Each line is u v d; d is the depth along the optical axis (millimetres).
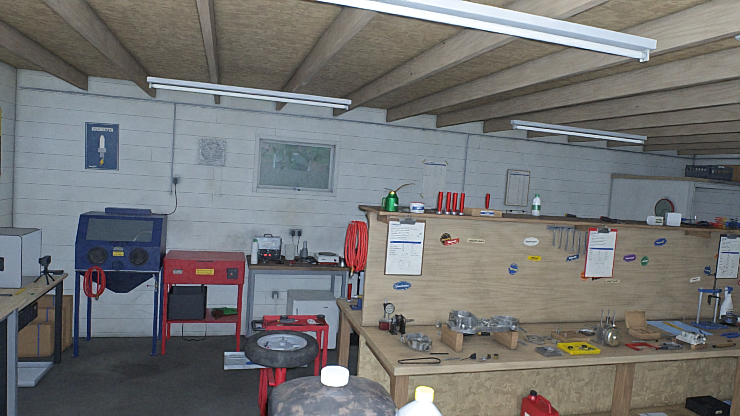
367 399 832
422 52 2888
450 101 3907
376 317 2984
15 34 2995
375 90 3792
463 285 3133
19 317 3244
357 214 5487
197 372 4225
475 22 1660
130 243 4369
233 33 2771
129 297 4890
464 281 3133
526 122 4510
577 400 3475
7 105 4294
